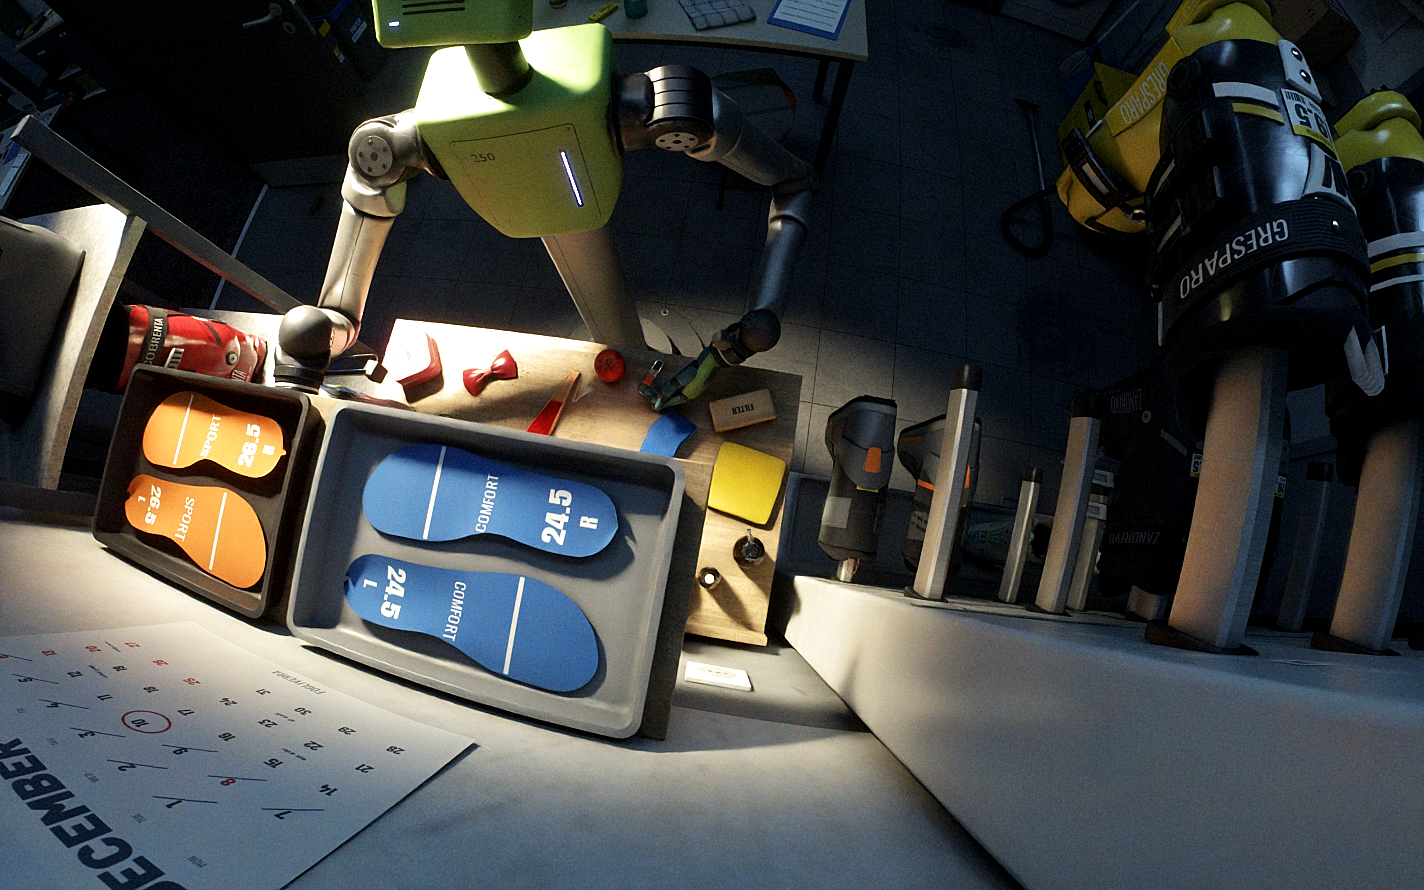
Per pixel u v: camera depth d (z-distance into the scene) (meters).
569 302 1.955
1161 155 0.232
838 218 1.994
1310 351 0.146
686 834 0.255
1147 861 0.121
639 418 1.008
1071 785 0.176
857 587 0.751
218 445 0.449
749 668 0.741
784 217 0.888
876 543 0.983
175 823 0.132
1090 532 0.958
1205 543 0.209
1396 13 0.516
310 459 0.453
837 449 1.032
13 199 1.551
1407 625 0.449
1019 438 1.795
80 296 0.439
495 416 1.019
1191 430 0.231
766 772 0.363
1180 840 0.112
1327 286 0.140
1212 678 0.125
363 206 0.675
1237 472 0.194
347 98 1.571
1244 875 0.083
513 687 0.399
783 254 0.868
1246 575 0.184
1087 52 1.962
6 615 0.195
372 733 0.280
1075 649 0.204
